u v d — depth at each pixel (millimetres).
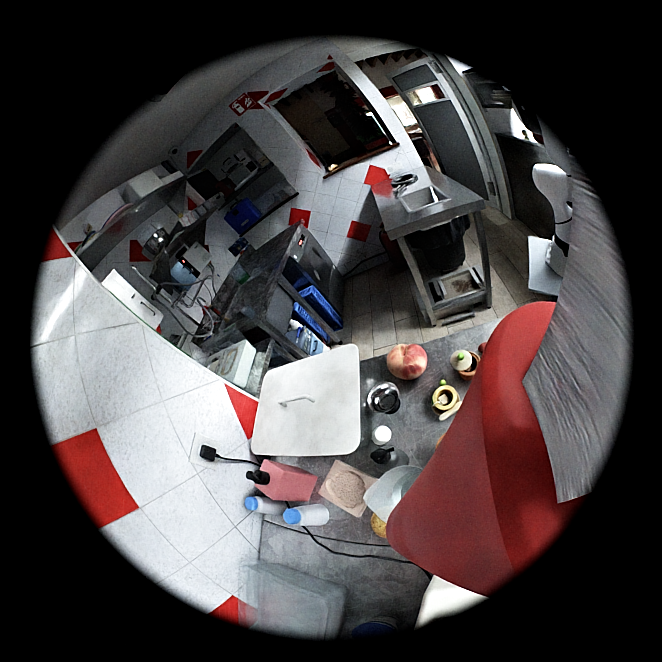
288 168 1537
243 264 2035
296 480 426
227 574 284
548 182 256
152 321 942
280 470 408
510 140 754
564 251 365
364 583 244
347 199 1774
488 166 1367
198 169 1590
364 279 2320
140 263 1081
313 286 1800
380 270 2260
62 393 159
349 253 2257
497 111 658
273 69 665
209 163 1616
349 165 1485
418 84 906
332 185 1669
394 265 2121
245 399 633
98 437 217
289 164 1504
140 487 257
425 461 379
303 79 857
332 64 695
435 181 1078
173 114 596
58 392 149
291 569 327
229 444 526
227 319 1419
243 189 1844
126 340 349
